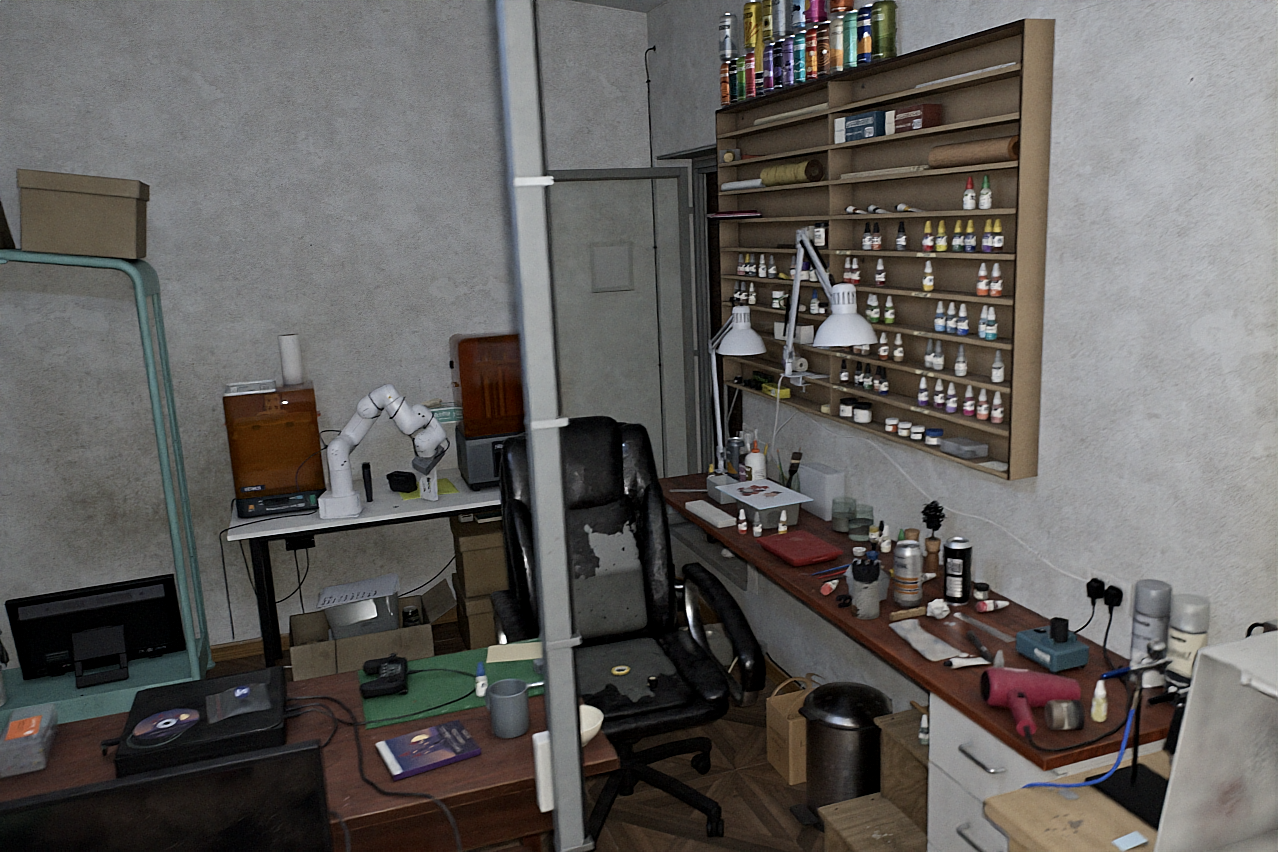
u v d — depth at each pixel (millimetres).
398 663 2255
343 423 4164
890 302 2686
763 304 3456
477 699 2133
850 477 3064
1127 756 1783
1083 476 2129
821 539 2901
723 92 3459
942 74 2424
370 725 2041
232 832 1446
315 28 3861
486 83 4110
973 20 2304
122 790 1387
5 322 3692
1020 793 1607
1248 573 1772
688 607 3168
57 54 3596
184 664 3821
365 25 3918
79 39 3610
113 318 3808
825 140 2978
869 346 2818
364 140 3993
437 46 4021
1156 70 1842
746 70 3268
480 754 1915
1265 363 1696
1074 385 2125
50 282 3717
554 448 1467
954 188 2428
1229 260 1741
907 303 2668
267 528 3536
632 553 3115
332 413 4142
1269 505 1719
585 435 3133
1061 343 2148
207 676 4018
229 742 1927
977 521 2492
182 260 3852
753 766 3180
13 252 3266
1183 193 1815
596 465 3118
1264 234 1673
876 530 2754
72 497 3872
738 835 2829
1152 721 1809
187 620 3651
